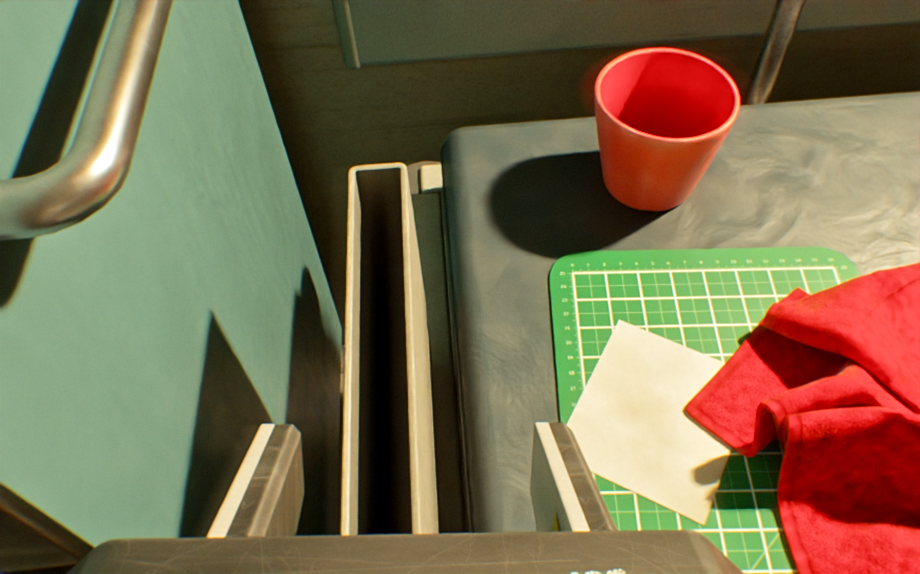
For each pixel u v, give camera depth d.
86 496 0.355
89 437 0.363
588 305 0.579
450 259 0.640
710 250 0.606
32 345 0.321
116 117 0.294
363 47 0.794
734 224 0.624
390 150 0.949
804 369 0.536
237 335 0.618
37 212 0.271
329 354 1.041
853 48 0.875
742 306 0.574
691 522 0.480
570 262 0.604
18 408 0.307
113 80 0.305
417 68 0.850
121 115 0.296
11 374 0.304
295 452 0.169
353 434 0.397
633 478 0.498
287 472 0.158
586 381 0.541
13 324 0.308
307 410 0.866
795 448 0.462
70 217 0.277
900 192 0.639
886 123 0.687
